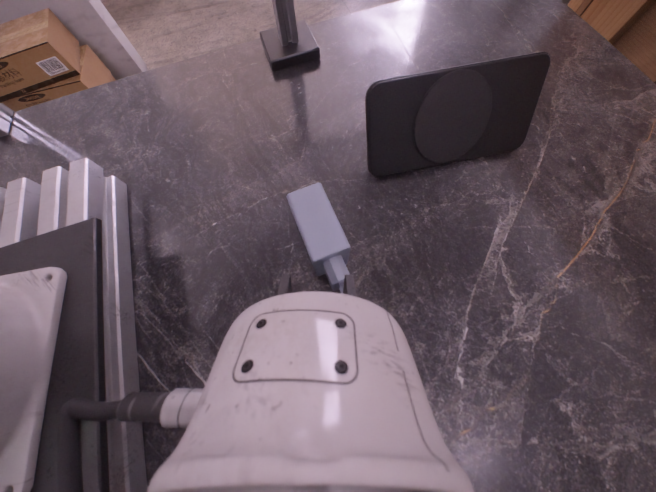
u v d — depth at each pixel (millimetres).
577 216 186
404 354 71
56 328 133
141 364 170
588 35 250
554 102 223
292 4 222
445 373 157
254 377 57
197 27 1470
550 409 147
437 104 171
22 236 166
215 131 235
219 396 57
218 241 197
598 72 232
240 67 263
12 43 882
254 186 212
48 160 236
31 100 1007
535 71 168
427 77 162
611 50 241
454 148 192
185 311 180
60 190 176
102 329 137
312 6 1470
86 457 113
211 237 198
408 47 258
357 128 226
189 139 234
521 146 210
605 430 142
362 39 266
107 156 233
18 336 118
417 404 58
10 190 176
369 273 181
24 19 931
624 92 223
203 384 163
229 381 59
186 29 1470
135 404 68
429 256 183
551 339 160
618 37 293
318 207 148
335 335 65
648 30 271
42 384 122
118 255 183
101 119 250
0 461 110
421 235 189
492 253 181
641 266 171
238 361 63
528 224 186
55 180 176
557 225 185
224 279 186
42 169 233
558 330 161
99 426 118
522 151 208
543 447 141
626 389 148
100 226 159
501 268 177
